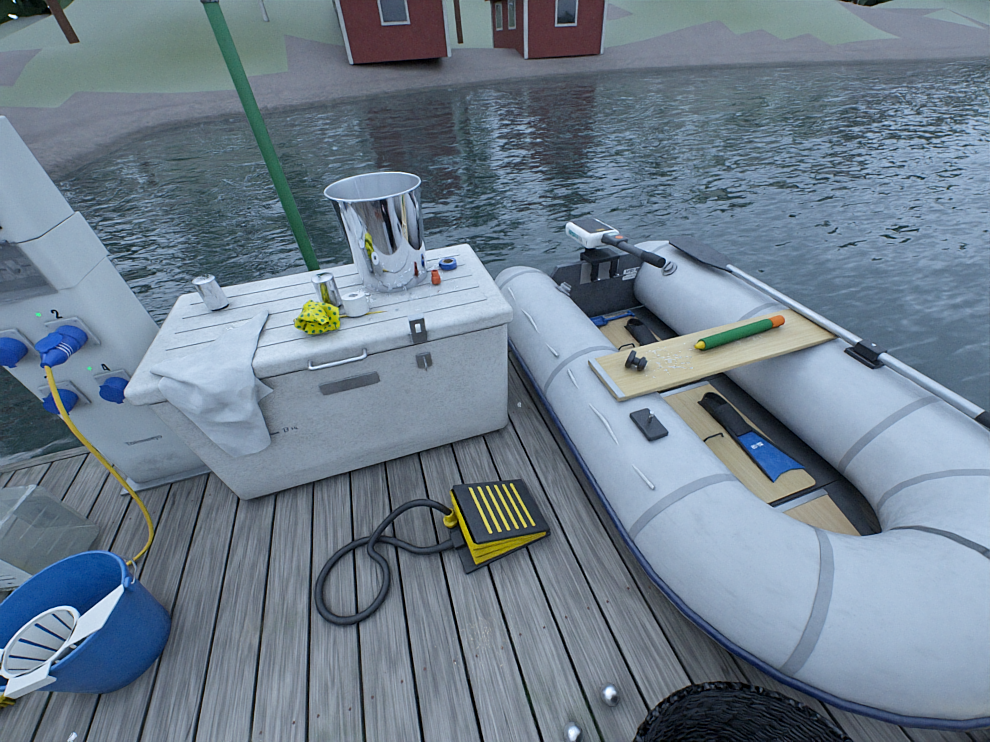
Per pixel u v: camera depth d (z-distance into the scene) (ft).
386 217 3.482
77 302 3.250
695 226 13.464
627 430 3.538
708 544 2.763
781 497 4.063
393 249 3.704
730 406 4.836
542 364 4.623
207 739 2.853
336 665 3.179
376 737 2.834
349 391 3.764
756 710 2.403
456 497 3.962
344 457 4.319
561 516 4.085
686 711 2.516
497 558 3.744
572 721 2.859
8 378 8.711
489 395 4.425
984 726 2.219
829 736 2.187
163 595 3.640
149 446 4.303
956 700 2.167
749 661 2.587
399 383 3.898
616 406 3.732
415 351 3.712
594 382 4.013
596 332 4.712
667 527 2.970
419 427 4.395
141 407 3.996
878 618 2.286
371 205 3.374
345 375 3.632
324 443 4.091
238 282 11.769
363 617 3.387
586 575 3.637
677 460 3.214
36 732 2.926
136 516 4.283
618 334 6.332
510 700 2.968
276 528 4.113
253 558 3.879
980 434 3.250
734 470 4.333
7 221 2.791
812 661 2.374
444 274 4.257
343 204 3.395
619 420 3.633
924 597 2.302
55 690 2.719
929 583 2.349
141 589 3.158
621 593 3.502
